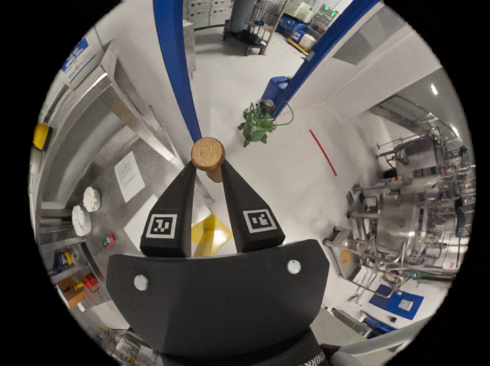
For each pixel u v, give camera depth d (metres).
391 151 1.805
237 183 0.090
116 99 0.097
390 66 0.488
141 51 0.131
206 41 1.533
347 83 1.297
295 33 1.713
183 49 0.273
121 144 0.343
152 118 0.349
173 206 0.059
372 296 1.965
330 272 1.560
